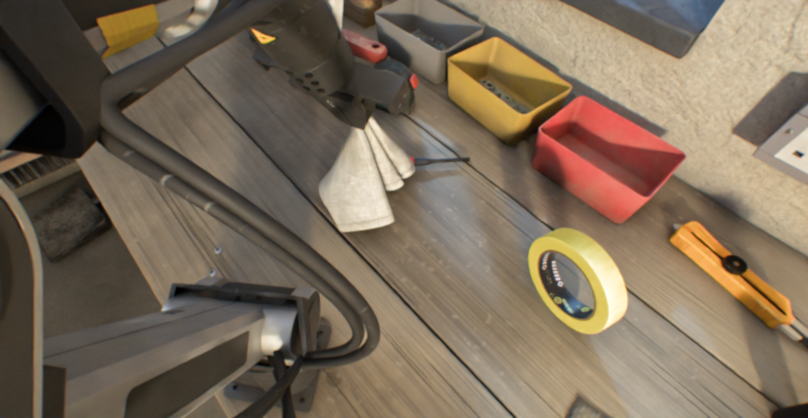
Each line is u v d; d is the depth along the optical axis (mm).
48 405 104
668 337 455
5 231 73
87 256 1502
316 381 417
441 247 515
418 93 681
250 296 312
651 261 510
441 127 636
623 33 541
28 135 108
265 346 269
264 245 134
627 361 439
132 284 1443
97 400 126
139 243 508
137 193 552
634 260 510
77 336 166
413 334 451
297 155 597
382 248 512
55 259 1492
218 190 119
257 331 260
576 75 627
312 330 326
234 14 129
